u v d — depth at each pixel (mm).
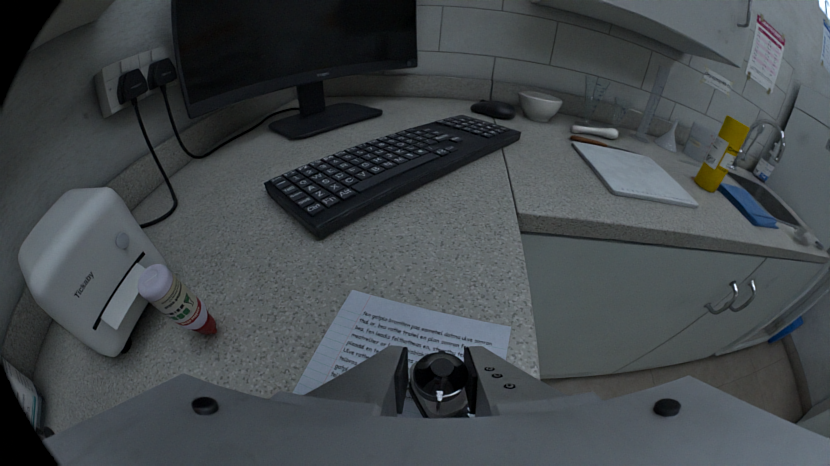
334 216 253
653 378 923
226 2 217
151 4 128
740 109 577
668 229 318
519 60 635
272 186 288
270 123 498
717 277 398
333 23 392
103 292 98
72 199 87
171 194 292
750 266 370
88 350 95
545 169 408
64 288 58
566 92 689
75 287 70
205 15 207
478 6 524
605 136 581
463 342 188
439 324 198
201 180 333
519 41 592
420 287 224
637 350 675
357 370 90
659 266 377
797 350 759
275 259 231
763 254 338
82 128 128
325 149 415
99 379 83
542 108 574
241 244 240
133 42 148
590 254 363
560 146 497
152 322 151
